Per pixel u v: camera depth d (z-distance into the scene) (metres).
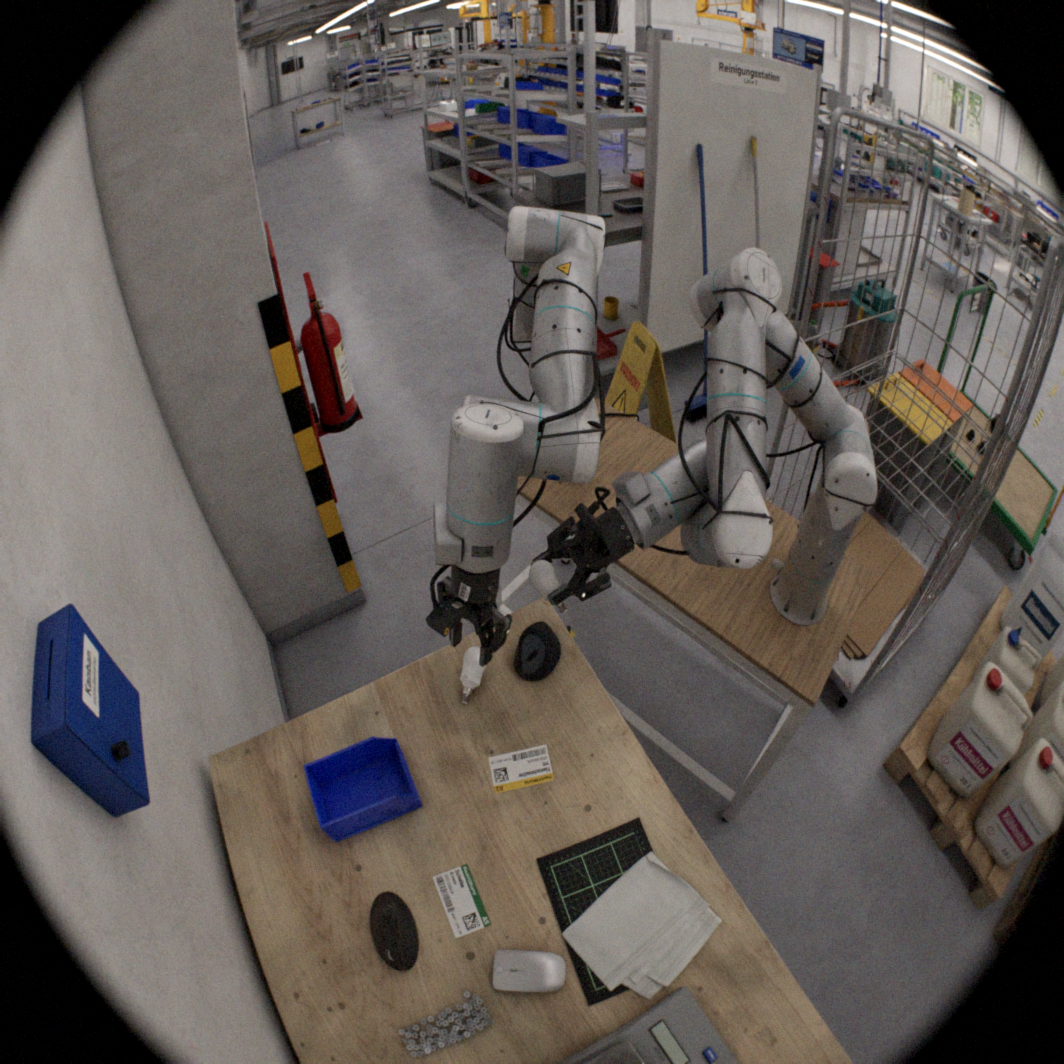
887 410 2.068
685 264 2.607
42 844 0.298
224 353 1.380
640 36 5.402
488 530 0.774
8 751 0.303
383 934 0.663
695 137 2.168
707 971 0.648
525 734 0.930
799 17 9.835
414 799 0.819
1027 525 2.058
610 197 2.699
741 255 0.840
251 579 1.869
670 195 2.313
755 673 1.193
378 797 0.850
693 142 2.181
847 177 3.060
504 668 1.013
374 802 0.844
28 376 0.525
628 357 2.446
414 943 0.688
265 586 1.922
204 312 1.276
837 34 9.140
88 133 0.763
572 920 0.720
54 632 0.446
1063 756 1.104
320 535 1.937
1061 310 1.035
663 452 1.608
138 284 1.106
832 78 10.141
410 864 0.781
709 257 2.654
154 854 0.543
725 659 1.887
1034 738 1.265
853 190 3.404
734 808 1.543
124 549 0.845
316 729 0.930
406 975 0.660
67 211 0.685
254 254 1.271
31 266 0.529
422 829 0.821
